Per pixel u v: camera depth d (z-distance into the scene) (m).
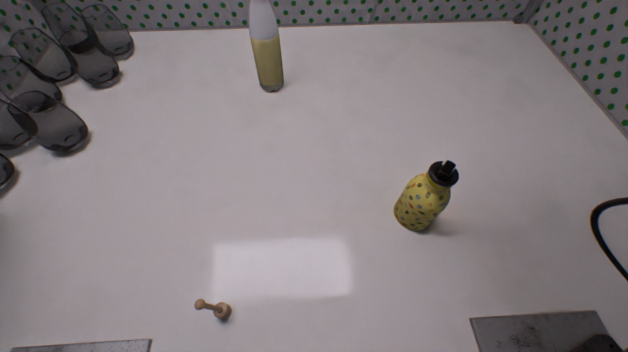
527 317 0.391
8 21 0.641
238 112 0.620
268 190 0.513
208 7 0.746
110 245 0.456
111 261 0.442
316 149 0.565
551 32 0.741
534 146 0.570
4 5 0.634
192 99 0.643
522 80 0.681
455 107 0.630
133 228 0.472
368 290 0.420
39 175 0.529
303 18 0.786
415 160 0.550
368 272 0.434
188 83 0.673
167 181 0.523
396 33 0.790
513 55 0.736
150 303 0.409
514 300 0.413
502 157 0.555
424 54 0.737
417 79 0.682
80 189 0.513
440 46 0.757
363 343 0.383
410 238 0.464
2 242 0.459
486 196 0.507
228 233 0.468
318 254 0.449
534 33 0.791
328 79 0.682
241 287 0.422
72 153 0.558
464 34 0.788
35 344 0.381
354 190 0.513
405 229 0.472
